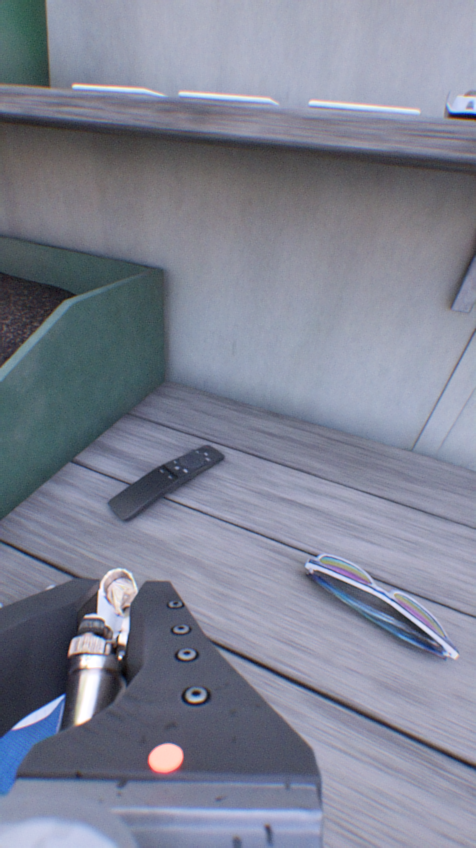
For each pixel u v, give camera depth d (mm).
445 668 320
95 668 95
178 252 563
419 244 444
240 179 478
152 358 606
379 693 300
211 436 554
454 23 341
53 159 557
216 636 323
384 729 280
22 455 400
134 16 427
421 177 410
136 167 518
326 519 444
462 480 528
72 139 530
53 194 589
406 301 483
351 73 386
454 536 442
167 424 569
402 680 309
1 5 323
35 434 409
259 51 403
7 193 619
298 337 566
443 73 361
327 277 503
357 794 249
